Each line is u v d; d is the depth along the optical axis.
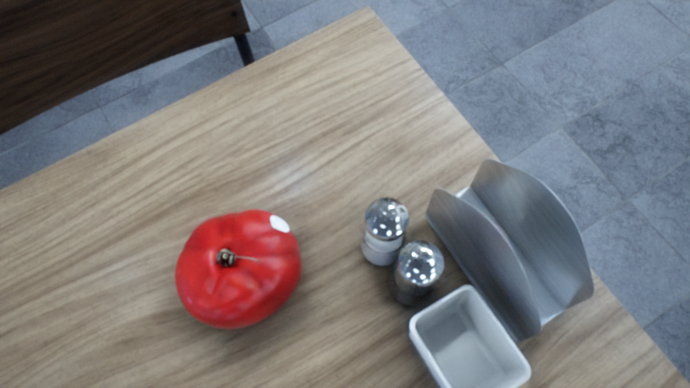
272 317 0.441
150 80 1.469
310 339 0.432
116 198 0.491
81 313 0.445
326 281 0.453
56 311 0.446
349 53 0.557
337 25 0.574
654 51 1.475
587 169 1.323
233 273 0.388
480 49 1.491
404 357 0.425
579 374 0.416
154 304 0.447
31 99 0.650
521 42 1.499
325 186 0.491
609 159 1.334
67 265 0.464
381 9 1.562
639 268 1.212
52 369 0.426
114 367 0.426
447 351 0.421
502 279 0.389
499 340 0.390
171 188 0.494
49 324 0.442
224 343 0.432
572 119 1.388
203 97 0.537
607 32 1.507
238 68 1.480
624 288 1.193
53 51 0.622
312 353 0.428
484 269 0.413
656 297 1.183
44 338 0.437
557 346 0.426
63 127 1.409
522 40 1.502
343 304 0.444
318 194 0.488
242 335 0.435
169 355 0.429
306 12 1.563
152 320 0.442
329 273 0.456
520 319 0.397
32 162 1.365
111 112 1.426
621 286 1.195
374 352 0.427
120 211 0.485
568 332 0.430
